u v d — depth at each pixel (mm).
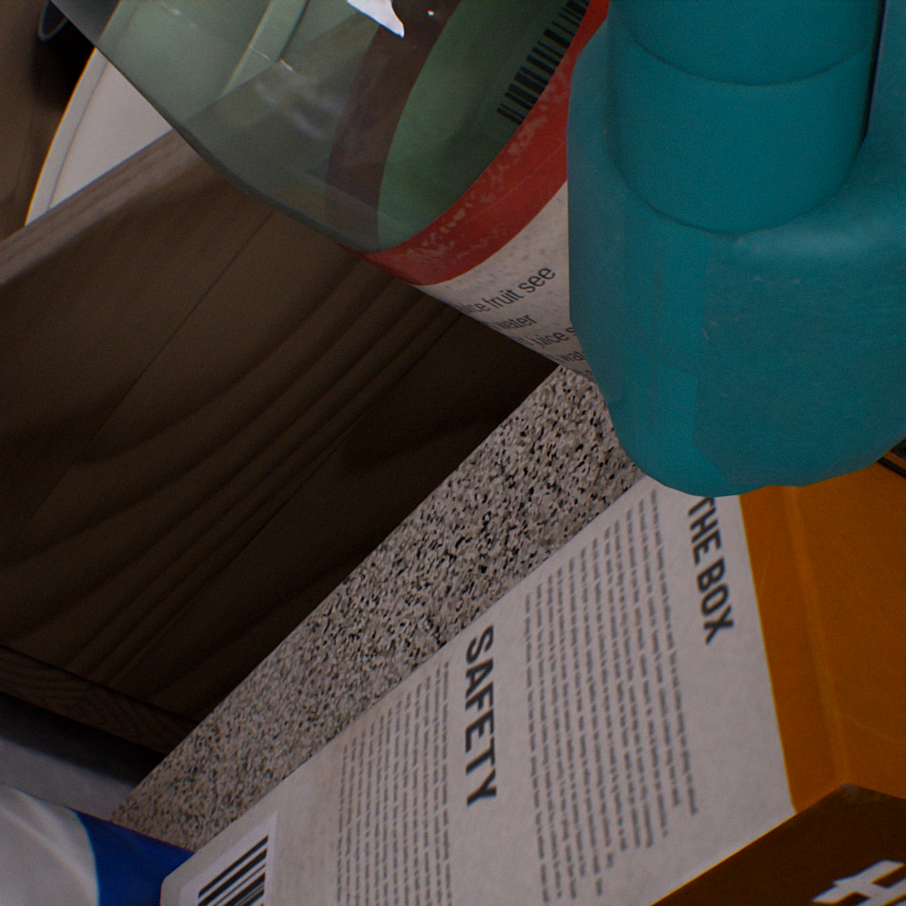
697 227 84
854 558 141
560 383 323
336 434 393
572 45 182
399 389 384
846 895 136
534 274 199
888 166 85
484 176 188
